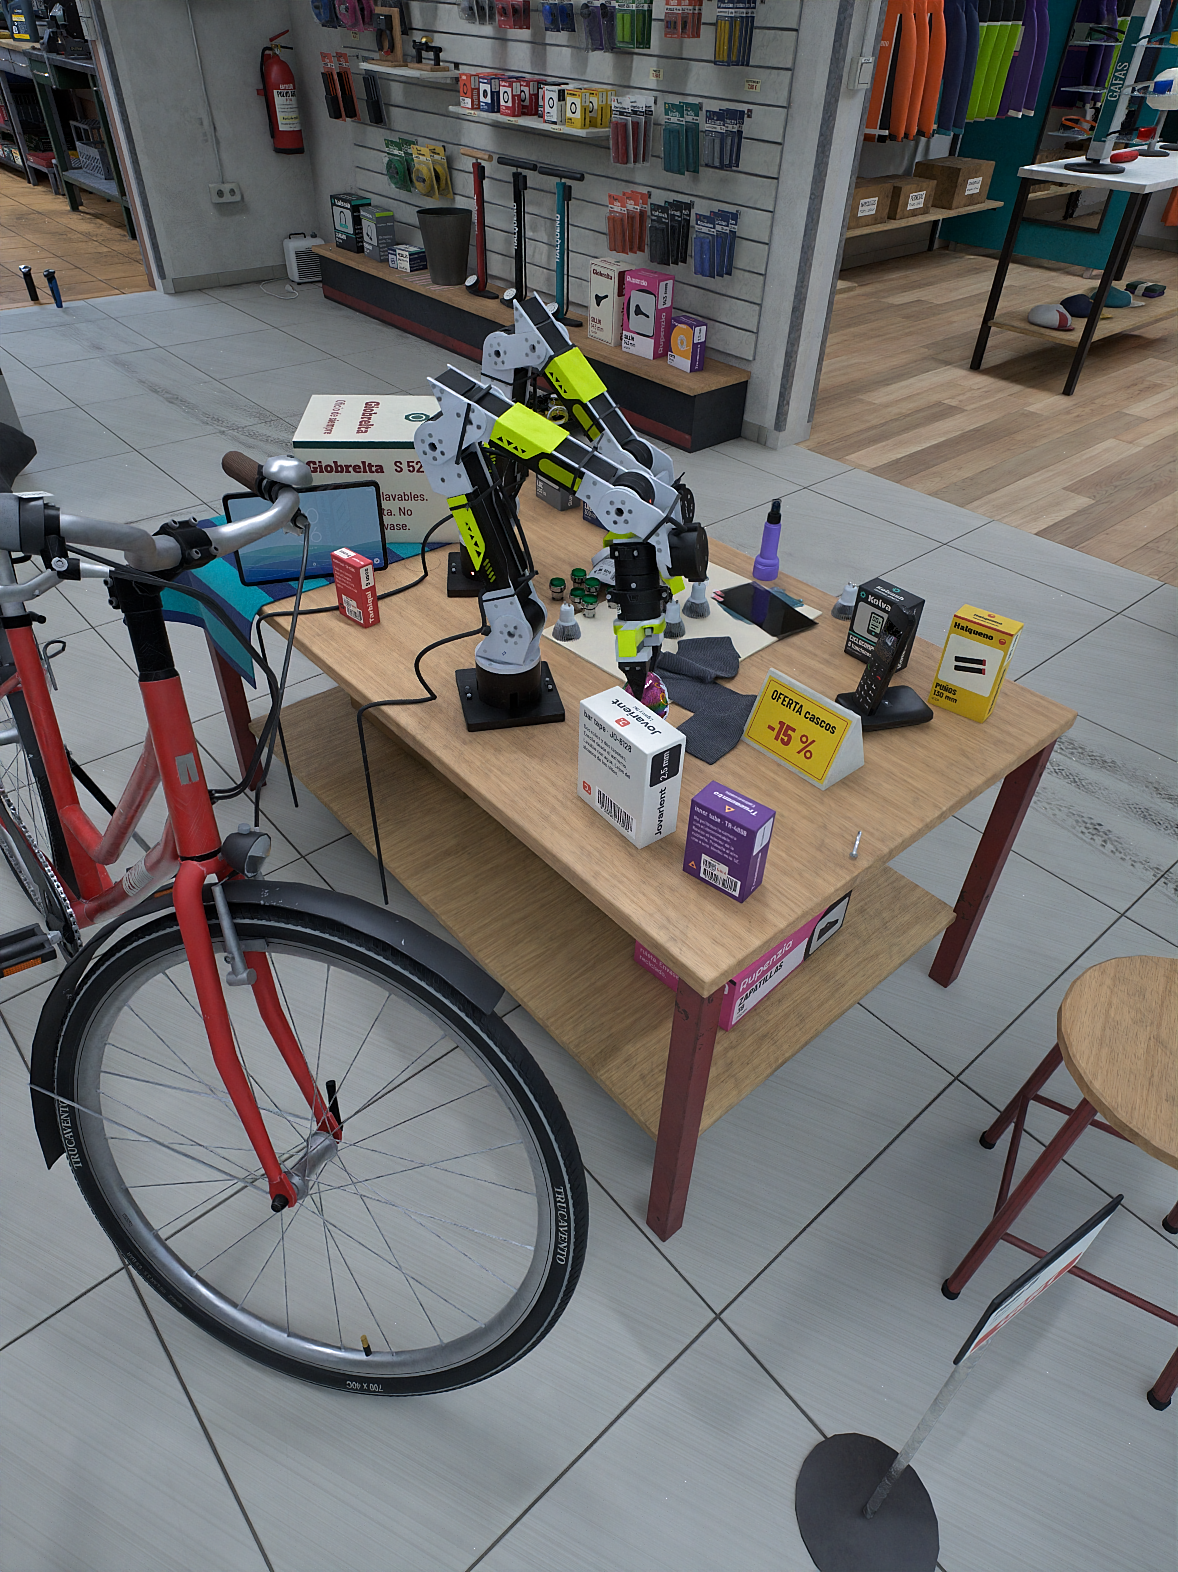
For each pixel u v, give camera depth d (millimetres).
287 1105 1614
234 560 1751
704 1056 1179
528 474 2091
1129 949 1924
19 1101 1612
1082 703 2580
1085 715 2538
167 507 3371
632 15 3433
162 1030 1722
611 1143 1575
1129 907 2014
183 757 1014
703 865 1147
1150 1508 1226
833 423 4175
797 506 3513
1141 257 6765
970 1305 1400
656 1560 1170
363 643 1559
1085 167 4189
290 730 2107
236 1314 1300
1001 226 6527
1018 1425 1288
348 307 5374
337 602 1658
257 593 1665
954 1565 1176
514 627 1324
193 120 5176
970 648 1383
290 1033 1186
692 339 3749
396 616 1627
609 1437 1264
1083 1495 1233
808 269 3524
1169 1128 1066
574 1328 1361
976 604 2982
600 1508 1207
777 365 3768
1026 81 5685
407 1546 1174
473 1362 1202
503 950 1646
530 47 4053
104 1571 1154
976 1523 1207
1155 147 4809
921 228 6701
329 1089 1229
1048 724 1432
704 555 1213
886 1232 1476
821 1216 1492
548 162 4227
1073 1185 1544
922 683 1508
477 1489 1218
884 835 1236
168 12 4895
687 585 1726
